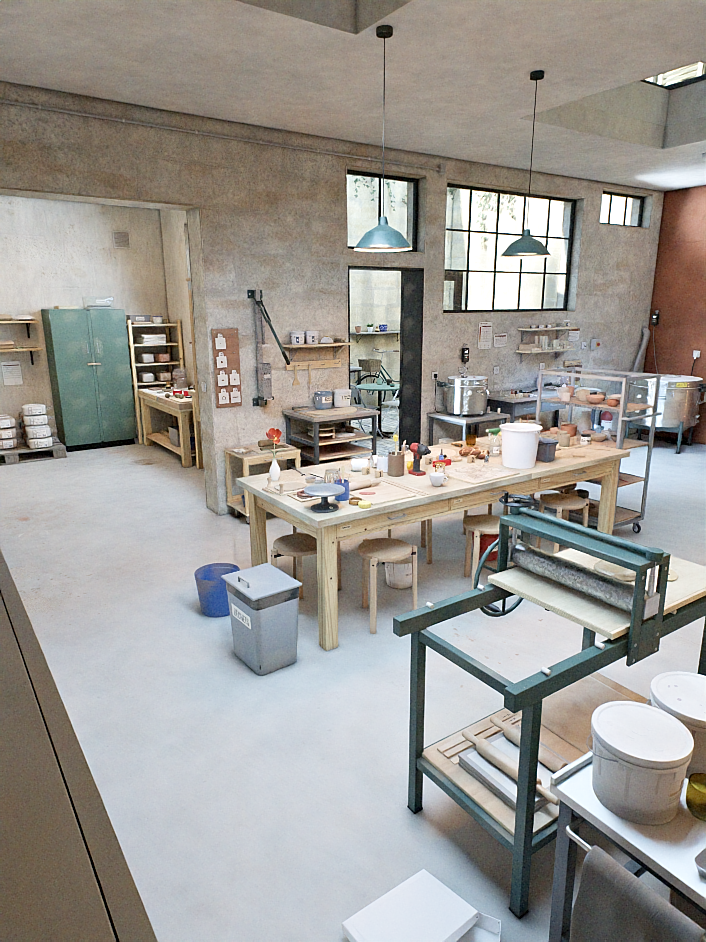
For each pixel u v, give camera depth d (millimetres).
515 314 7368
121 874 275
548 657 3411
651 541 5068
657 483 6696
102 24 3368
